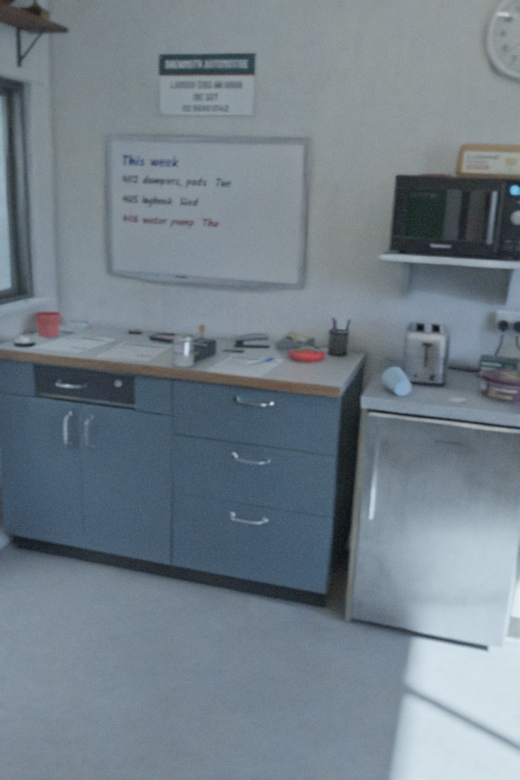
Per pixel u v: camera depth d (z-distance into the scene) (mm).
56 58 3106
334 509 2705
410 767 2060
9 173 3075
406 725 2223
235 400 2601
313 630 2685
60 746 2087
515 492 2397
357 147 2849
